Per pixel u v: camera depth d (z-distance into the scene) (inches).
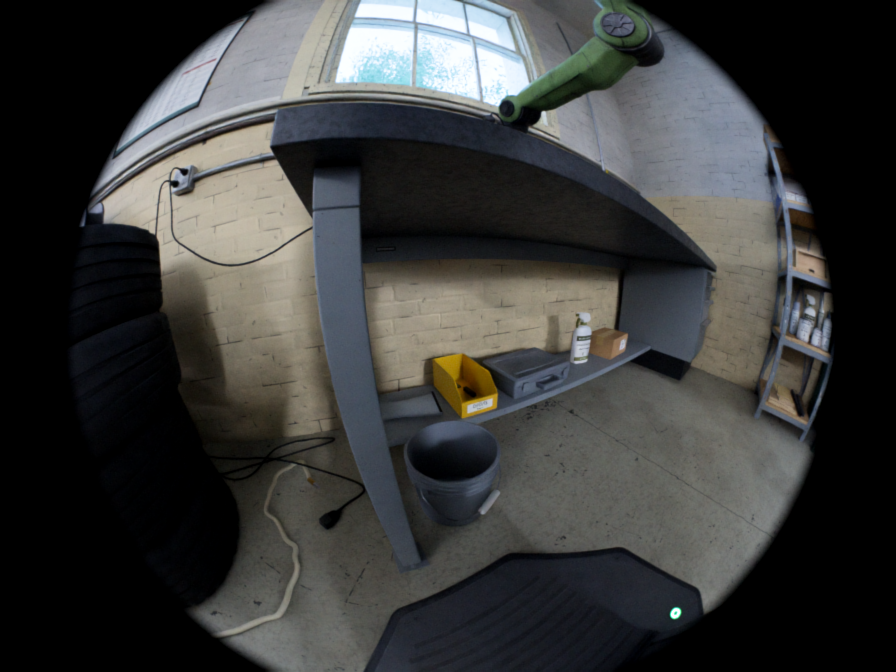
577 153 41.94
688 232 44.82
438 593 8.32
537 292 48.02
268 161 22.73
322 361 34.61
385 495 12.41
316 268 8.29
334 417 37.51
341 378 9.78
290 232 27.85
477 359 46.07
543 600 7.00
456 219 21.55
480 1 18.85
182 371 23.67
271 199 25.06
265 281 28.08
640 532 14.87
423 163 8.48
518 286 45.66
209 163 17.68
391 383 40.27
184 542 5.82
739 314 33.47
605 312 60.80
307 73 18.24
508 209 17.11
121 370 5.50
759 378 26.26
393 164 8.29
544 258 41.98
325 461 30.34
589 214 15.79
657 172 47.05
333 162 7.10
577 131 42.06
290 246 28.43
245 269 26.21
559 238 32.92
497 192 12.79
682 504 15.42
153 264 10.13
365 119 5.54
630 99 40.16
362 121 5.53
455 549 18.24
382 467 11.78
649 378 48.91
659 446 26.88
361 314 9.48
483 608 7.13
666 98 27.62
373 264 34.21
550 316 51.29
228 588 6.69
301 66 16.93
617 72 5.19
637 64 4.09
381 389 39.80
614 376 52.67
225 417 28.78
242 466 25.30
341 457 31.62
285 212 26.64
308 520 19.81
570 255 44.64
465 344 44.13
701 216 38.65
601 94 42.03
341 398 9.98
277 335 30.71
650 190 52.39
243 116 16.92
